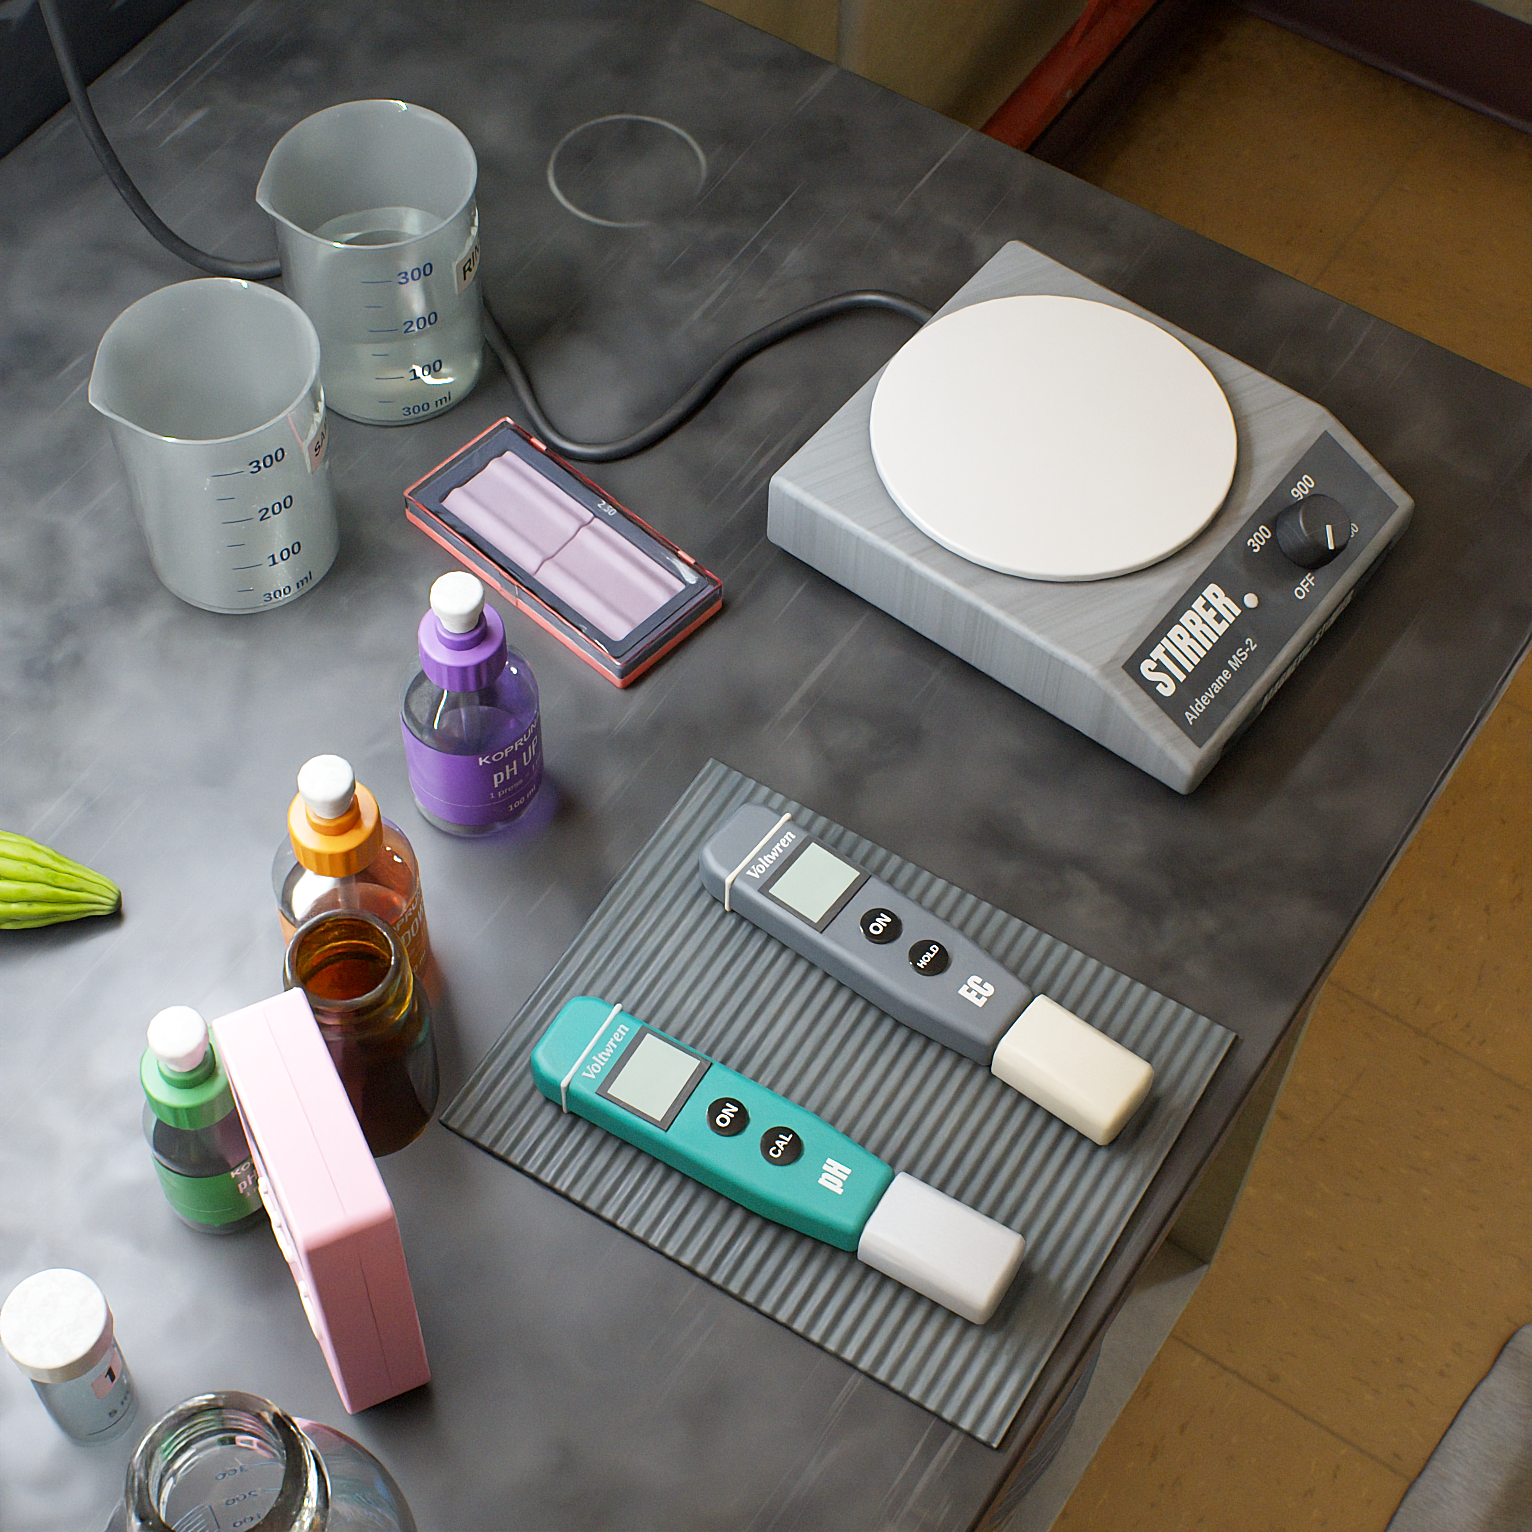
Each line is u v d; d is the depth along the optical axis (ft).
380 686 3.229
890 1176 2.806
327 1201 2.373
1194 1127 2.922
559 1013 2.914
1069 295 3.412
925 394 3.285
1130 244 3.667
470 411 3.475
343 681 3.232
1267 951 3.048
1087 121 7.942
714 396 3.498
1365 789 3.174
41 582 3.306
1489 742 6.844
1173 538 3.167
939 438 3.246
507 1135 2.890
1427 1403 5.858
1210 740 3.114
